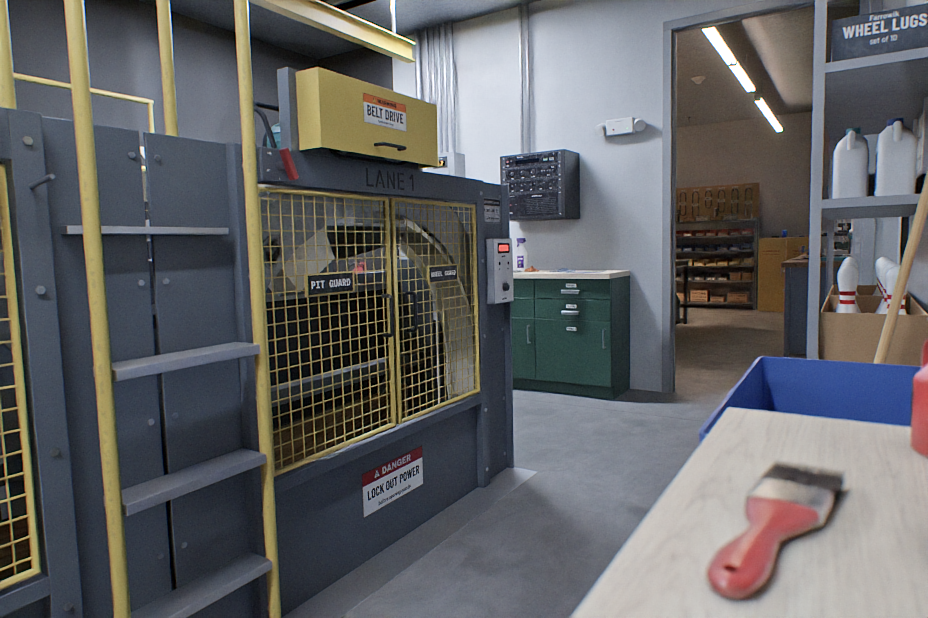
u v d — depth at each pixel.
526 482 2.869
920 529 0.427
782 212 9.547
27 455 1.246
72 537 1.321
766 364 1.700
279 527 1.846
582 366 4.385
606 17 4.510
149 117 4.228
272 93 5.628
